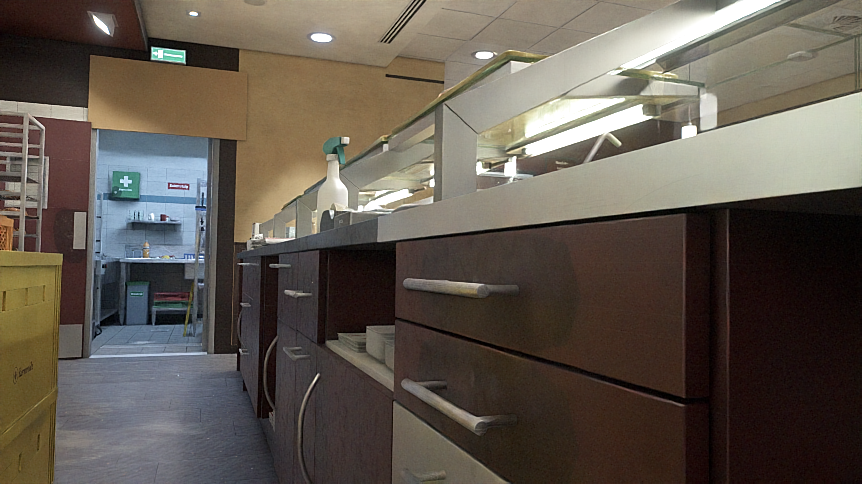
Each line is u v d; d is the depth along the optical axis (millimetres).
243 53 6054
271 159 6117
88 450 2842
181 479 2485
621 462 404
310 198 2518
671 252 367
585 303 447
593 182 444
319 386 1423
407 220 846
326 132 6307
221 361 5466
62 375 4676
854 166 266
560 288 479
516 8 5312
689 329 356
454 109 993
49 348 1826
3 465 1423
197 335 7376
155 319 9024
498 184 8391
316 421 1447
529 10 5349
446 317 699
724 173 332
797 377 369
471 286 525
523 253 536
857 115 265
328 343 1447
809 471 370
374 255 1510
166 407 3706
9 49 5401
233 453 2835
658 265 377
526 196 535
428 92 6687
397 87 6572
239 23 5406
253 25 5446
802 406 370
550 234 495
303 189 6215
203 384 4424
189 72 5864
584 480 442
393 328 1257
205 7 5079
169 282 9106
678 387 358
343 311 1481
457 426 661
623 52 1104
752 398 357
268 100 6122
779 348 365
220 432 3181
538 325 508
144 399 3911
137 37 5419
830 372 378
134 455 2781
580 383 450
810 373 373
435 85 6716
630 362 399
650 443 379
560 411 474
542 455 497
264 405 2911
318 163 6271
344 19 5278
